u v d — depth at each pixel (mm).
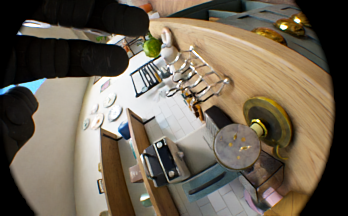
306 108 58
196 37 189
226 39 124
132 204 583
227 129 145
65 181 785
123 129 720
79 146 1152
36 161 588
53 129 985
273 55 74
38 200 392
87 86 2220
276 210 88
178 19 234
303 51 93
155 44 427
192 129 722
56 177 713
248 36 100
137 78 1357
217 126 267
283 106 90
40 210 349
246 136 125
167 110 887
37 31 974
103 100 1446
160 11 1889
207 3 430
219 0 424
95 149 998
